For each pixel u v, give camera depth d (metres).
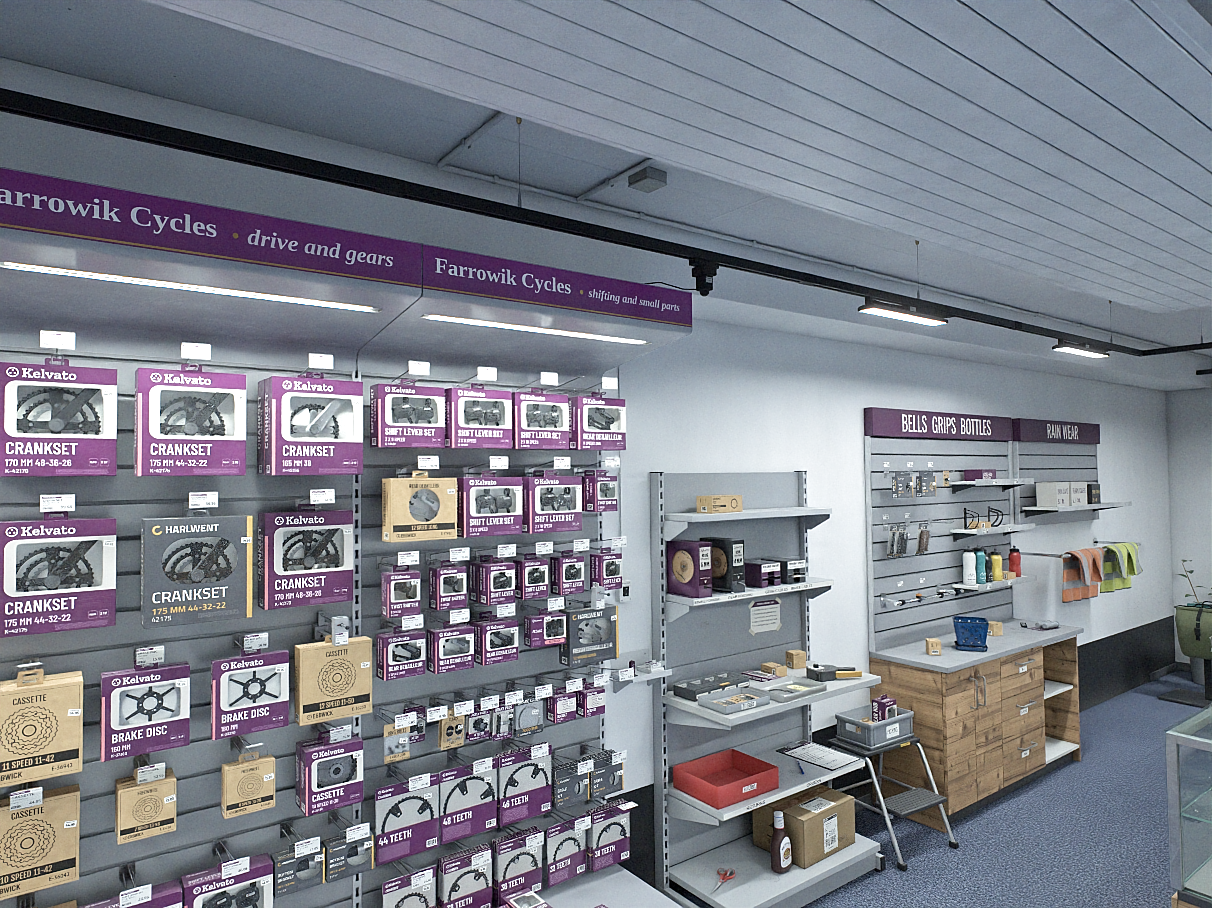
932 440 4.655
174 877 2.177
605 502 2.883
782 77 1.476
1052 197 2.139
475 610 2.758
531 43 1.350
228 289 1.926
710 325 3.612
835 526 4.123
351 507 2.509
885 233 3.173
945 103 1.587
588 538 3.069
